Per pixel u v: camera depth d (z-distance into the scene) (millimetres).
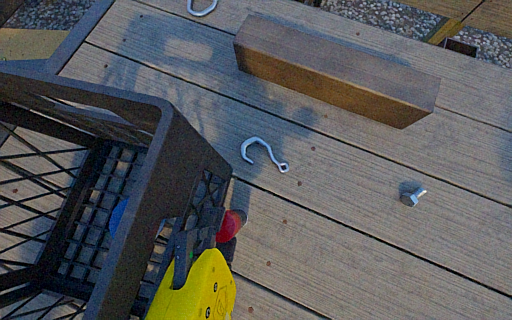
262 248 386
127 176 416
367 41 502
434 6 842
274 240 389
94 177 412
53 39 1192
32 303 367
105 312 124
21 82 174
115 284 128
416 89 366
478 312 356
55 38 1194
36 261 350
